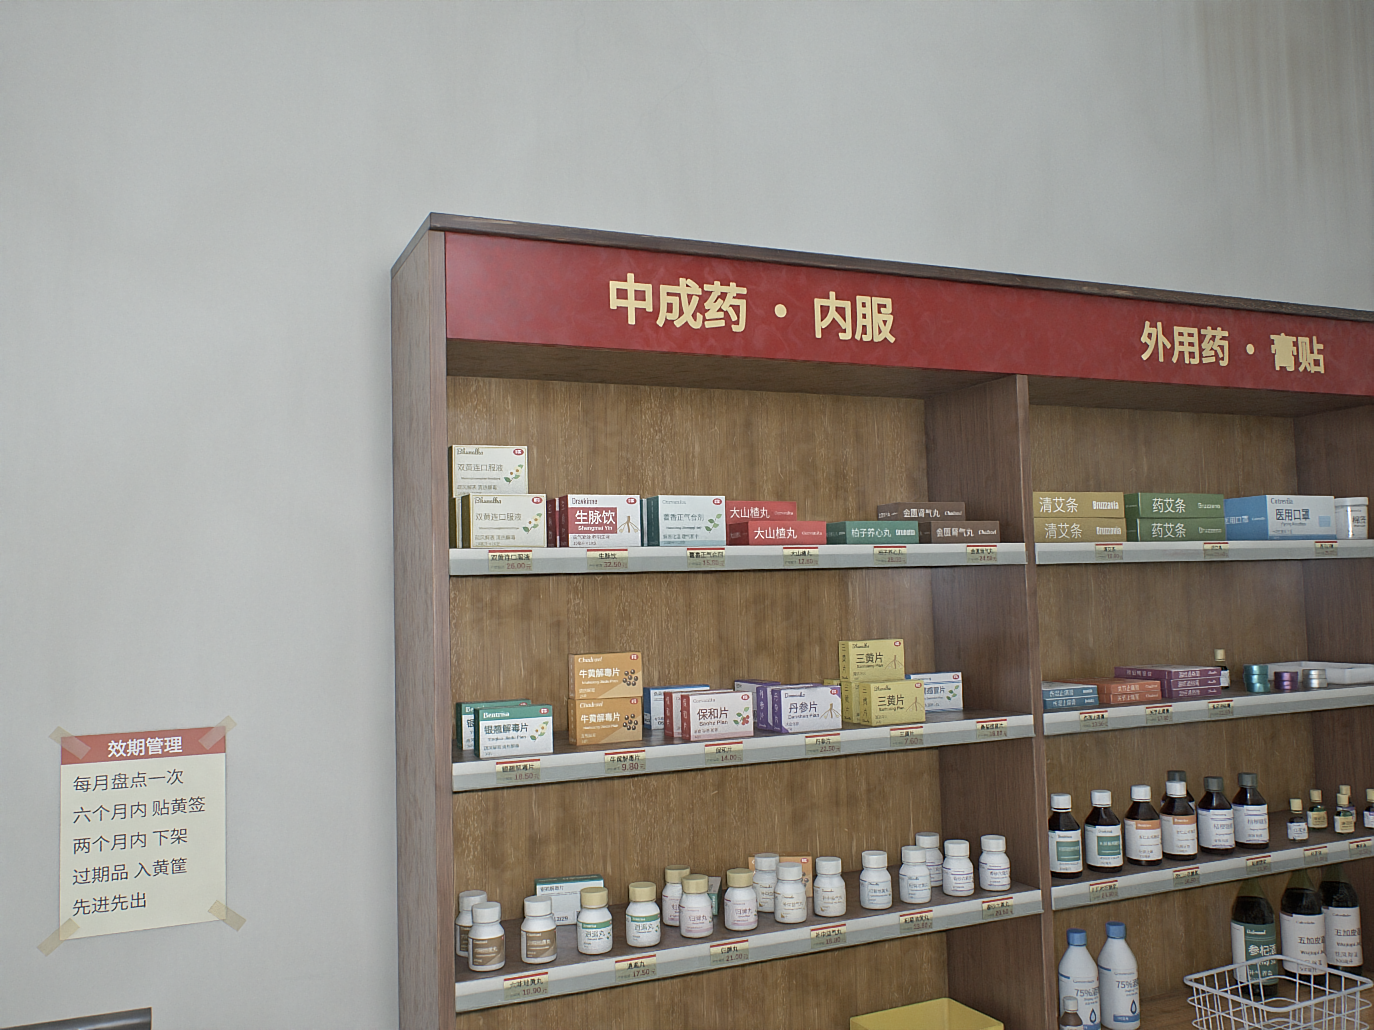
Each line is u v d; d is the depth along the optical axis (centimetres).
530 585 182.1
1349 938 232.4
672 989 186.7
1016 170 228.7
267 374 169.9
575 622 184.6
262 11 173.3
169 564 162.9
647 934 160.9
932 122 221.3
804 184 208.9
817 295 176.5
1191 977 203.3
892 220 216.0
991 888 185.4
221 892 162.5
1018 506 190.7
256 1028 163.2
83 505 159.1
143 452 162.6
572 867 181.6
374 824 171.5
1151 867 197.9
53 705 156.0
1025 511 190.0
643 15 198.5
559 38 192.0
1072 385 203.7
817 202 209.8
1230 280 250.1
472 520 155.1
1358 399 229.2
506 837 177.8
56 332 159.3
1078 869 191.8
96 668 158.4
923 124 220.4
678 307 167.0
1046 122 232.6
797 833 197.7
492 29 187.5
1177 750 233.0
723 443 197.3
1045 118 232.6
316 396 172.5
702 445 195.7
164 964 159.2
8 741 153.7
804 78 210.5
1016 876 191.0
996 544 186.9
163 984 158.9
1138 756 228.8
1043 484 224.1
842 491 206.0
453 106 184.0
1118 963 209.4
